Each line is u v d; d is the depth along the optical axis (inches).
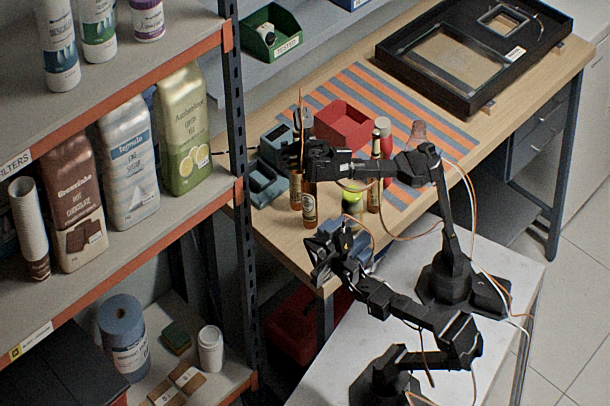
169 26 83.79
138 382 108.54
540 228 155.42
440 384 93.34
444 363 81.27
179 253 116.43
